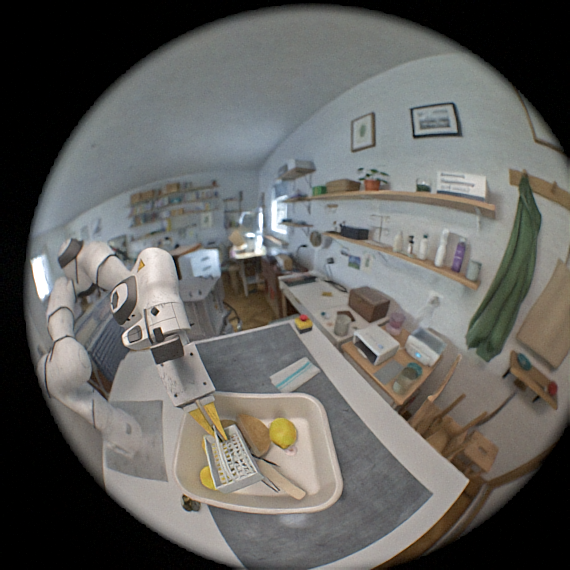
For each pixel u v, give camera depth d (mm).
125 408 227
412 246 779
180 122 777
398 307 1009
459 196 399
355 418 413
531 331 238
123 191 1780
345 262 1424
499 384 375
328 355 676
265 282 2554
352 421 404
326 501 131
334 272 1600
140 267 186
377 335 763
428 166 579
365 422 399
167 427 271
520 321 318
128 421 171
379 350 671
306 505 126
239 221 2563
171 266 233
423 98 338
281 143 2090
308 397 371
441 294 723
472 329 490
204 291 1074
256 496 162
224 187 3491
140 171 1427
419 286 845
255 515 110
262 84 601
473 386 524
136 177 1555
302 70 464
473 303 558
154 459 140
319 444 291
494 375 417
